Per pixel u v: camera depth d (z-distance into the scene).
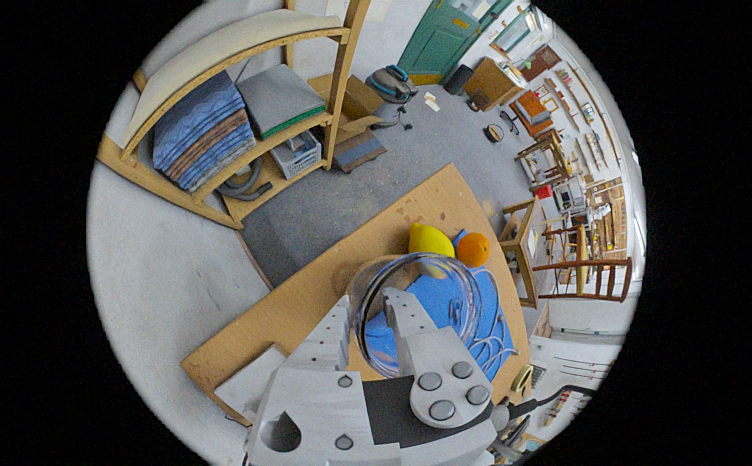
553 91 1.259
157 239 0.211
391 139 1.261
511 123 1.967
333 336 0.066
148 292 0.125
